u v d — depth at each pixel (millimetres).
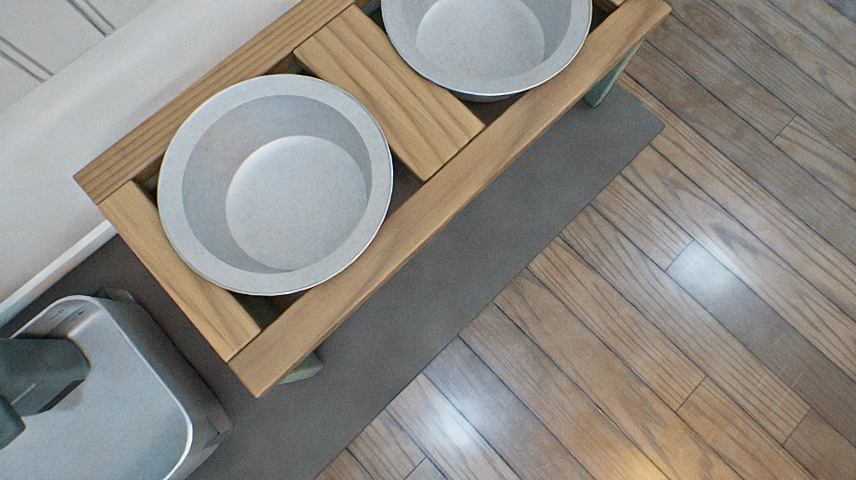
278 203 440
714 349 519
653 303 531
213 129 399
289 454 488
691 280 537
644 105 591
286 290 358
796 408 505
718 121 586
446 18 490
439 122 396
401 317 522
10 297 510
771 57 608
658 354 517
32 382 419
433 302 526
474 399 505
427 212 377
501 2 495
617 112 584
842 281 538
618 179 567
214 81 404
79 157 445
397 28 416
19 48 351
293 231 434
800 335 523
